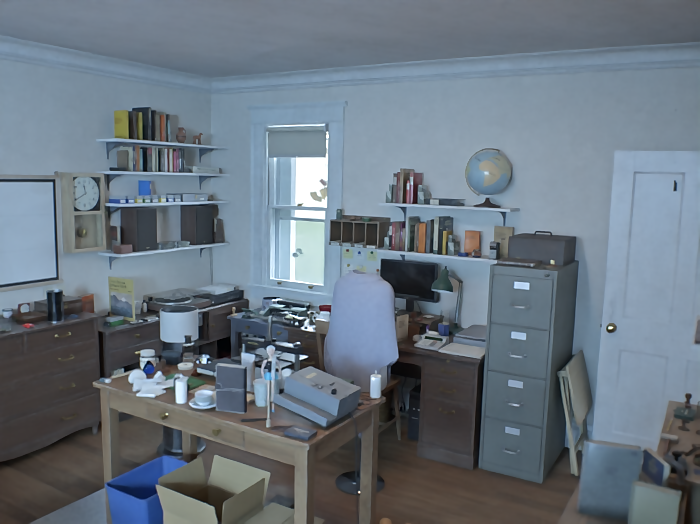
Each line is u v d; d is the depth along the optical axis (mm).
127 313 4680
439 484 3767
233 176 5633
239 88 5459
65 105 4420
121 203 4625
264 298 5440
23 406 3828
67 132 4455
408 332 4364
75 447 4130
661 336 3781
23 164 4189
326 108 5042
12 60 4042
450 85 4516
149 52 4368
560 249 3863
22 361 3799
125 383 3054
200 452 4096
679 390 3755
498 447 3910
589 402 4117
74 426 4163
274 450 2543
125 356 4533
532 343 3733
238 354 5748
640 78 3878
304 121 5155
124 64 4735
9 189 4103
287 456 2511
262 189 5460
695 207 3612
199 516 2756
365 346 3504
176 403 2807
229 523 2769
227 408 2722
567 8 3009
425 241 4507
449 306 4699
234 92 5509
